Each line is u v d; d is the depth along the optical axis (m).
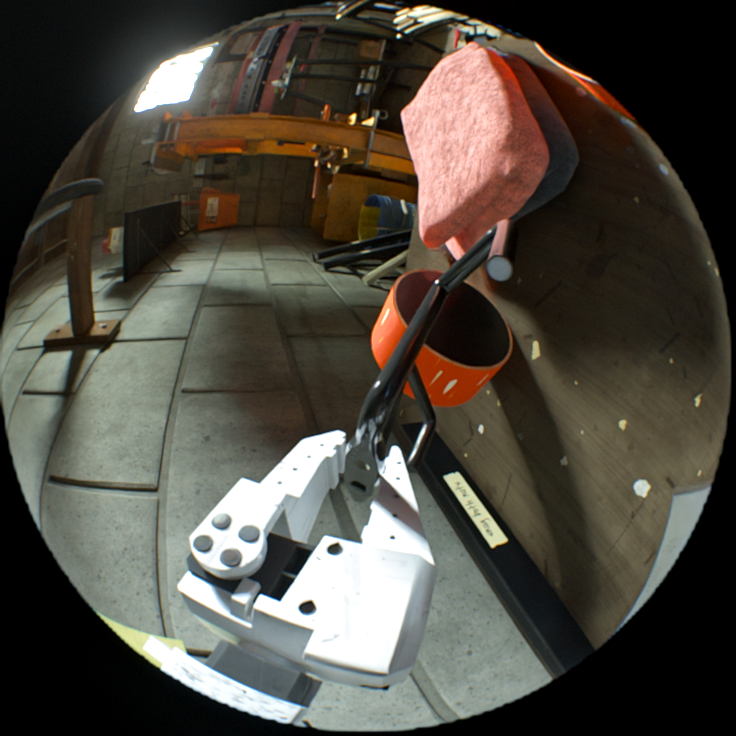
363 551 0.081
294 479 0.117
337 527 0.322
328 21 1.474
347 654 0.051
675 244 0.107
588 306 0.183
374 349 0.262
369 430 0.097
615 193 0.143
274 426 0.448
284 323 0.769
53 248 1.415
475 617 0.234
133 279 0.947
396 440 0.465
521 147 0.145
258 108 1.665
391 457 0.134
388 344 0.240
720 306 0.073
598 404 0.178
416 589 0.070
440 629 0.223
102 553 0.202
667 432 0.124
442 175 0.222
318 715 0.120
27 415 0.295
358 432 0.101
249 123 0.824
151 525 0.262
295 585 0.069
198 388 0.491
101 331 0.549
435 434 0.358
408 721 0.115
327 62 1.273
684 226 0.093
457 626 0.226
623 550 0.137
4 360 0.349
